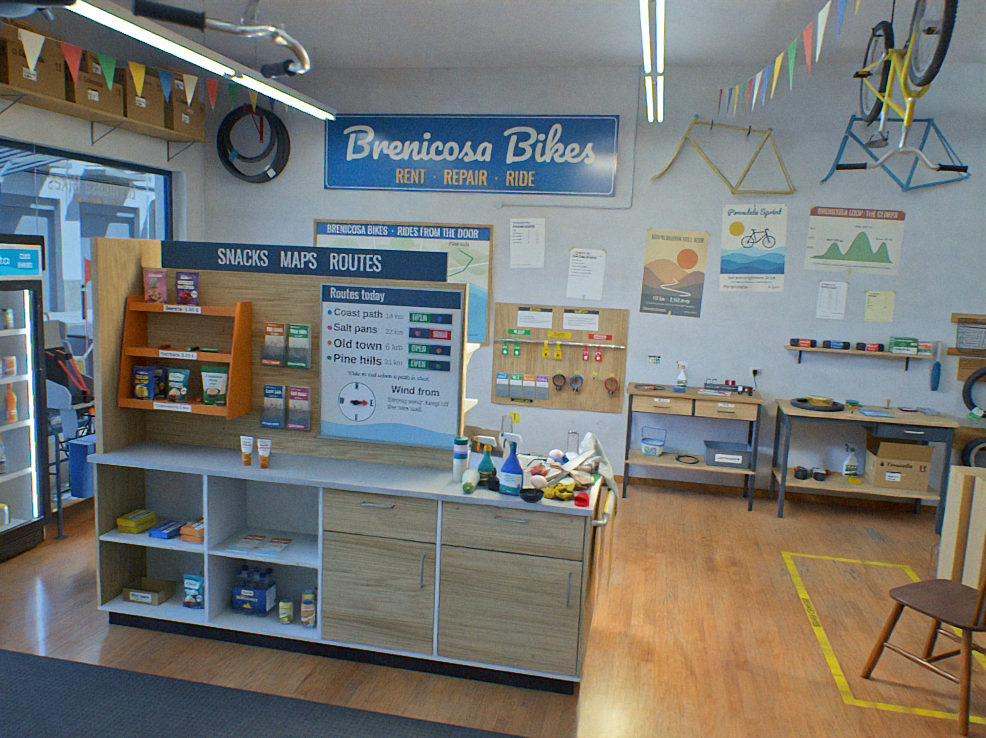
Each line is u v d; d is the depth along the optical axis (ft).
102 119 18.590
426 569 11.371
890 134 19.726
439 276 11.957
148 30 13.731
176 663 11.691
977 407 19.866
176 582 13.664
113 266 12.278
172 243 12.829
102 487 12.493
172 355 12.419
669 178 20.973
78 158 19.223
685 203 20.970
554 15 16.804
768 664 12.413
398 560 11.446
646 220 21.237
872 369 20.525
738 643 13.066
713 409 20.110
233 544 12.393
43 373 15.532
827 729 10.717
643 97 20.847
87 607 13.355
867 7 15.454
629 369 21.850
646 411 20.475
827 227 20.307
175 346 13.032
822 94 19.933
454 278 22.543
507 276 22.233
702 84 20.499
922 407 20.196
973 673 12.406
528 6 16.280
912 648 13.152
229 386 12.157
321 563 11.716
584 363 22.039
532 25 17.588
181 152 22.577
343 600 11.719
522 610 11.142
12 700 10.560
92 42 18.829
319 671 11.639
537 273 22.043
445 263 11.911
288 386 12.694
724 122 20.506
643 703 11.159
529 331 22.249
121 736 9.890
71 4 5.875
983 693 11.820
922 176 19.696
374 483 11.414
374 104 22.399
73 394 18.022
